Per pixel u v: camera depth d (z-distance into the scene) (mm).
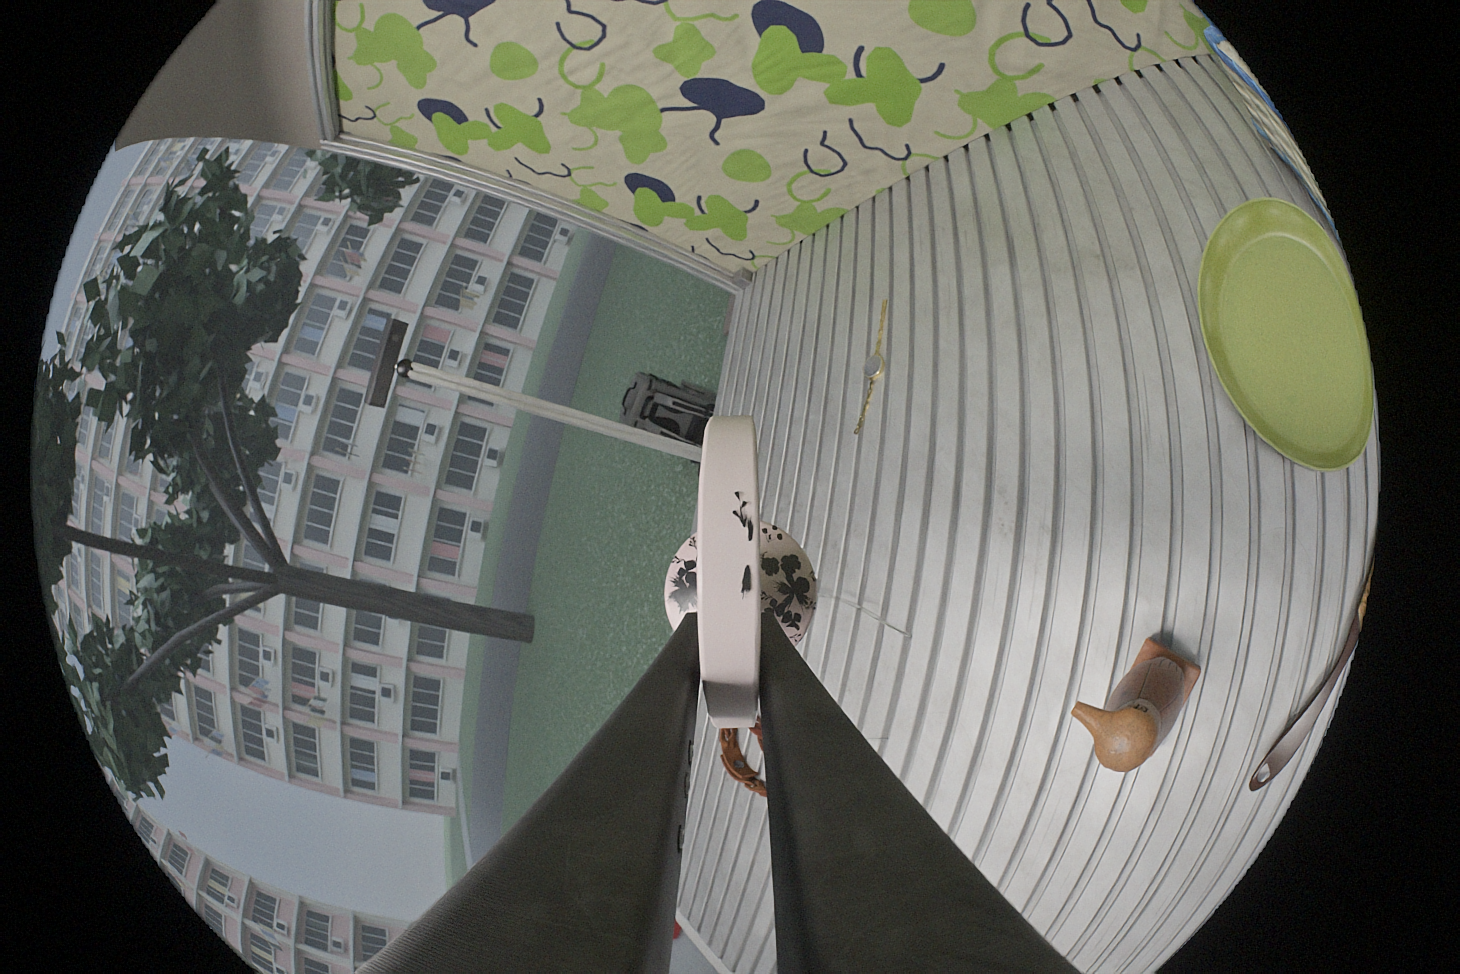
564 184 654
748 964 367
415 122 494
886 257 526
